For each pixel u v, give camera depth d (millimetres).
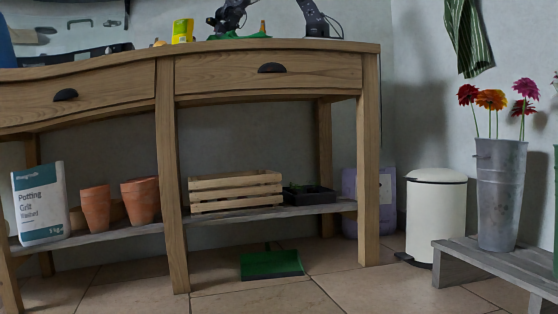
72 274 1603
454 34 1350
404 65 1905
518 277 999
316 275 1532
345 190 1965
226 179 1448
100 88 1041
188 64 1137
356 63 1346
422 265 1573
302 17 1744
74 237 1282
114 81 1054
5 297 1083
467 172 1620
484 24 1292
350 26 1846
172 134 1198
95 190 1237
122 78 1062
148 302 1296
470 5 1259
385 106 2057
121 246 1764
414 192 1520
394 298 1304
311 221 2101
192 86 1168
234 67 1199
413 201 1536
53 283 1485
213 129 1776
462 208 1513
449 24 1345
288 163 1964
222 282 1478
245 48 1173
